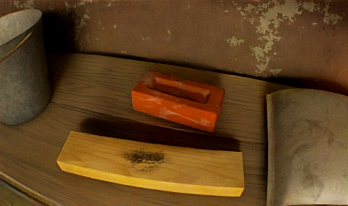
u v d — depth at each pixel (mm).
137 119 584
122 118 588
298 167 398
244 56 743
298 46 670
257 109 631
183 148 477
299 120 482
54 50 893
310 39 642
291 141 455
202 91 585
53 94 640
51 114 577
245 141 548
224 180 421
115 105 619
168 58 812
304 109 497
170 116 576
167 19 717
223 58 766
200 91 586
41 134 522
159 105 566
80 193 417
